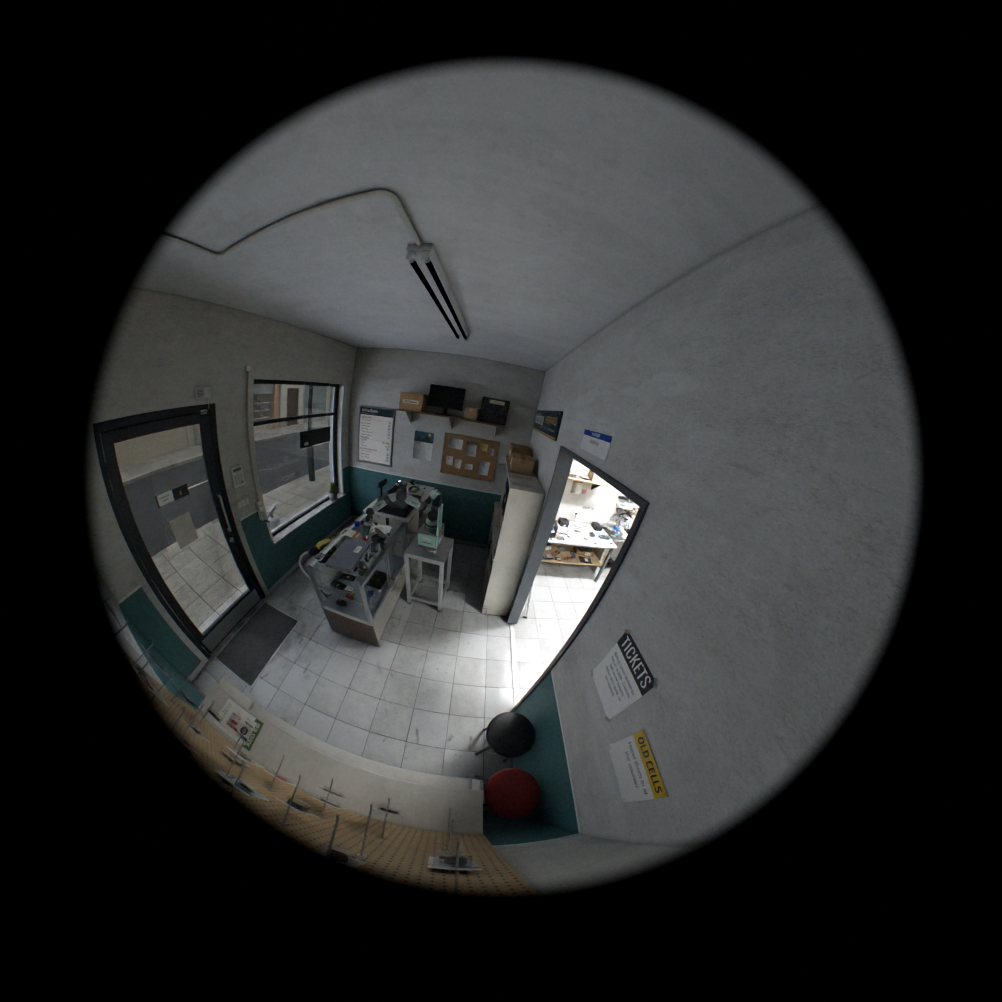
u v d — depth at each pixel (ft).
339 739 2.122
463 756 2.699
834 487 0.356
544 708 2.703
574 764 1.342
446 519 11.327
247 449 4.013
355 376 8.852
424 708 3.740
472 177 0.845
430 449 10.143
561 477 5.551
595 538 10.146
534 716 2.898
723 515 1.127
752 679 0.470
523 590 6.758
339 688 3.378
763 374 0.801
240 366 3.068
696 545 1.320
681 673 0.982
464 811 0.838
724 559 1.032
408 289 3.155
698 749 0.453
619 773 0.797
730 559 0.983
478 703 4.223
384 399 9.312
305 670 3.336
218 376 2.471
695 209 0.572
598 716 1.539
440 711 3.773
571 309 3.220
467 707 4.049
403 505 7.488
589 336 4.202
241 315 2.442
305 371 5.752
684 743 0.574
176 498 1.741
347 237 1.449
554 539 9.460
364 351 8.497
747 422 0.976
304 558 7.079
